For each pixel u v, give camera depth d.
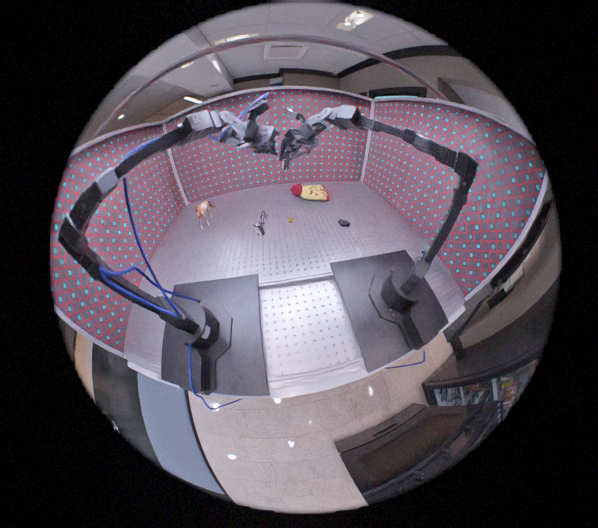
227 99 0.500
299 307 0.440
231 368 0.282
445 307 0.400
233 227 0.715
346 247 0.618
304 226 0.717
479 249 0.328
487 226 0.270
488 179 0.201
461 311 0.374
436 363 0.838
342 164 1.064
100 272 0.057
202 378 0.217
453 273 0.490
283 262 0.560
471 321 0.892
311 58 0.831
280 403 0.772
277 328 0.393
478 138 0.152
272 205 0.861
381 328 0.361
